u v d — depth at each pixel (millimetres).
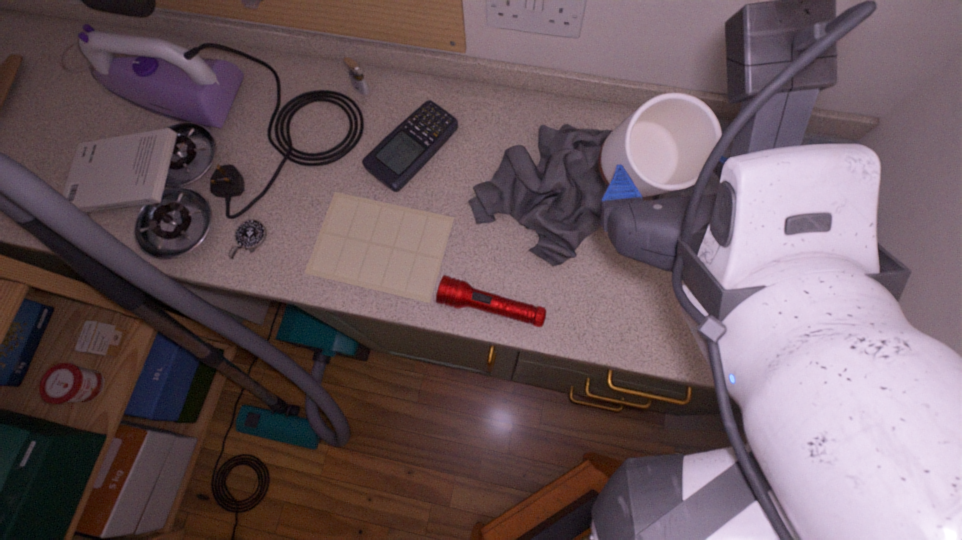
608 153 471
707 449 1195
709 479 250
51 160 869
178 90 818
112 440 1262
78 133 885
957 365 177
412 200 821
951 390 166
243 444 1566
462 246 792
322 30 851
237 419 1548
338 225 810
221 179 816
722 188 245
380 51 865
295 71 912
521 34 782
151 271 737
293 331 1451
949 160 636
